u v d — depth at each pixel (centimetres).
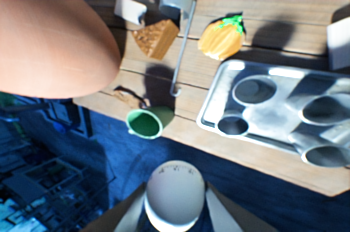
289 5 21.5
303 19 21.6
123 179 253.5
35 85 22.4
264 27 23.9
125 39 35.3
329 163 23.2
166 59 33.7
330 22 20.7
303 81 25.3
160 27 24.7
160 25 24.6
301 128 29.4
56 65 20.9
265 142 32.8
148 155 182.0
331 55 21.5
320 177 33.3
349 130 26.1
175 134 45.3
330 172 31.8
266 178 125.8
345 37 19.6
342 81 23.1
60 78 22.9
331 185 33.3
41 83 22.3
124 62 38.9
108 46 26.8
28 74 20.1
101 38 24.7
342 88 23.7
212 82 32.1
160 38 26.2
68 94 28.6
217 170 145.4
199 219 215.8
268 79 20.6
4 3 15.1
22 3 16.0
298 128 29.6
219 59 28.4
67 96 30.0
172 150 157.8
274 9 22.3
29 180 227.6
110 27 36.4
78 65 23.0
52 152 341.1
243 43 25.5
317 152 26.3
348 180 31.1
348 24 18.8
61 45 19.7
